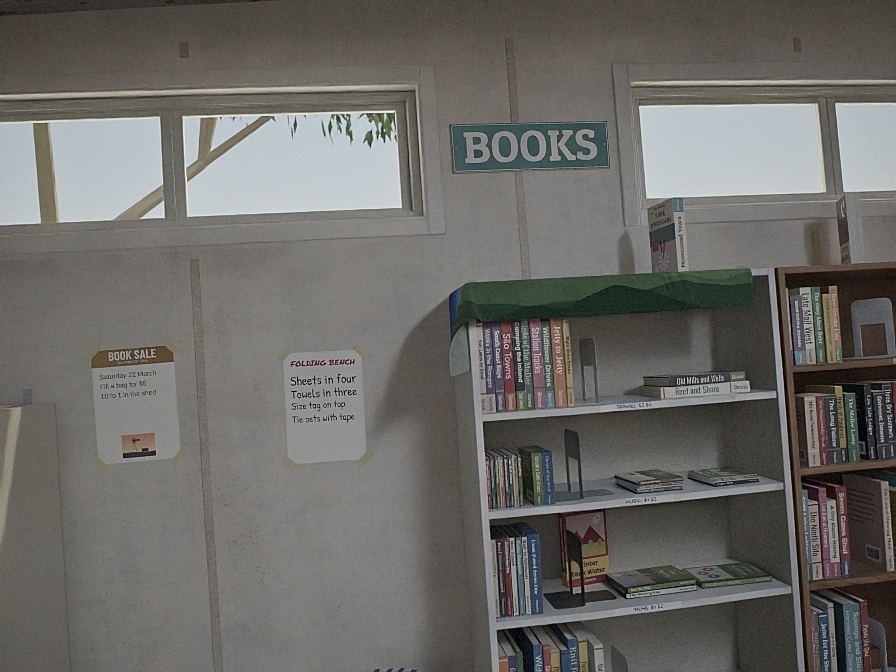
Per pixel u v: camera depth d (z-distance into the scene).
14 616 1.573
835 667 1.838
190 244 1.943
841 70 2.215
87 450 1.892
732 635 2.085
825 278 2.097
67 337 1.899
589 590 1.905
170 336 1.932
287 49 2.006
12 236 1.889
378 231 2.009
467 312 1.673
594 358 1.849
